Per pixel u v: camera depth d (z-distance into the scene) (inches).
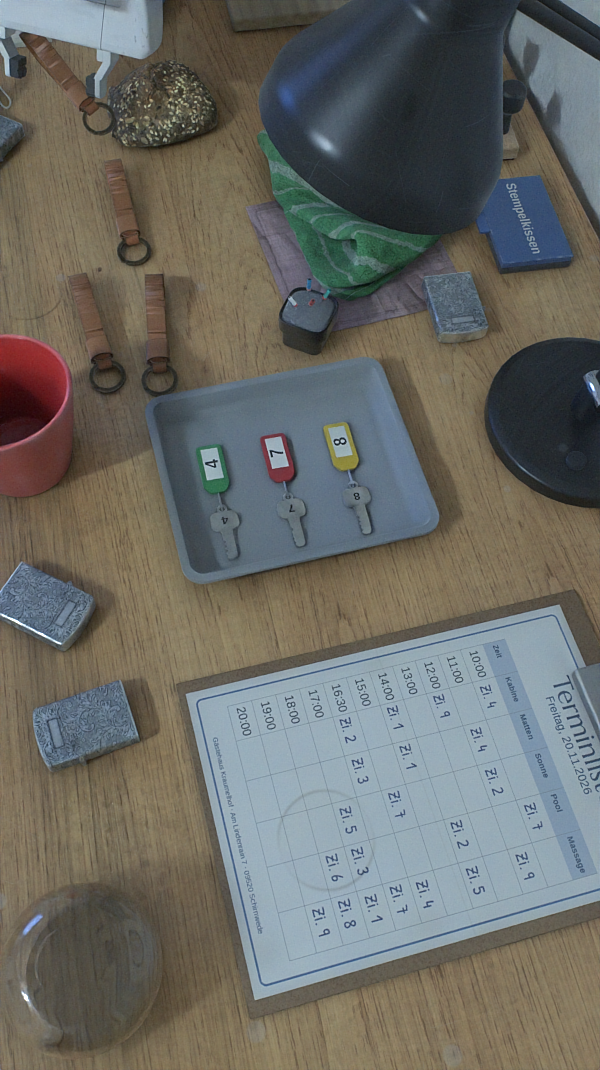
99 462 31.76
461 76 17.77
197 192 37.71
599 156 37.58
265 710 27.80
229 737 27.39
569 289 35.92
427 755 27.32
